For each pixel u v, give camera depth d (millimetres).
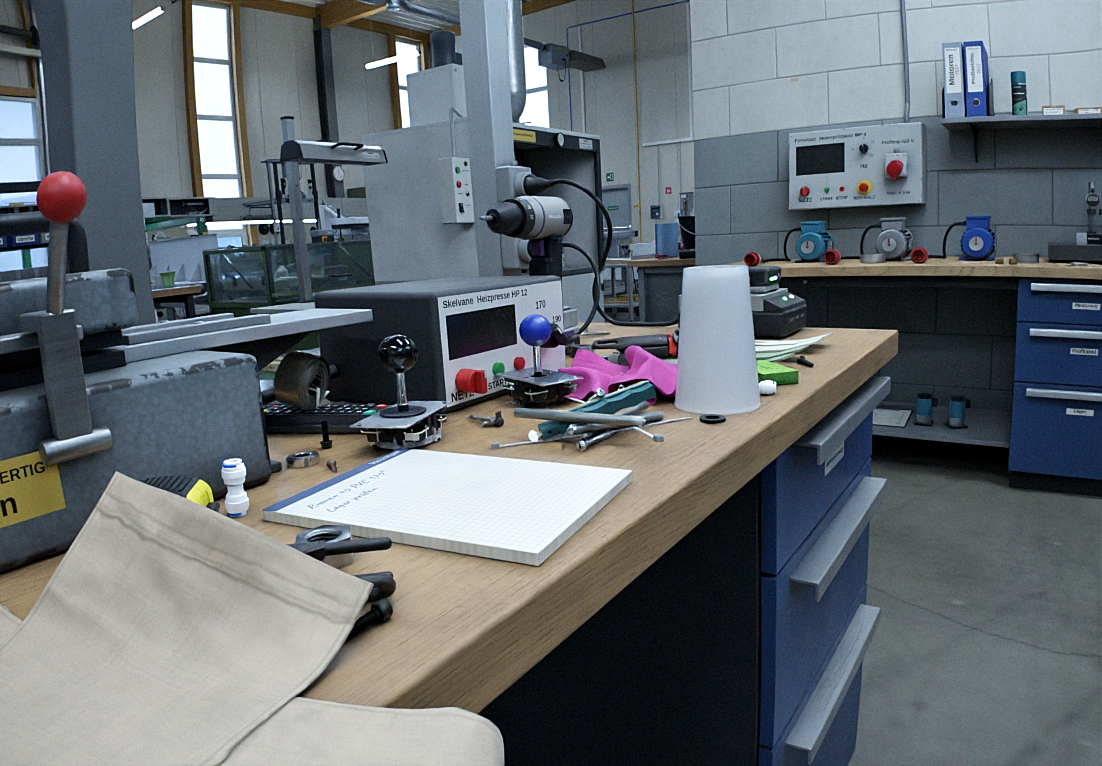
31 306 456
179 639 312
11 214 471
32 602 375
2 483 407
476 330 794
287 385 703
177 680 294
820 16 3422
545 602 382
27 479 421
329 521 466
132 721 266
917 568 2191
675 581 886
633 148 16460
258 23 14951
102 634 310
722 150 3820
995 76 3051
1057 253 2684
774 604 822
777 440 691
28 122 11180
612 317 9203
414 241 3548
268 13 15121
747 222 3818
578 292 4035
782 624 847
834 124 3493
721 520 836
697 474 541
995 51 3026
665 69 15701
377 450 648
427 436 648
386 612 350
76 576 325
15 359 461
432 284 867
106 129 1330
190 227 14083
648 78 15954
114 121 1341
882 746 1432
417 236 3531
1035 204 3070
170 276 4085
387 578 363
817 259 3327
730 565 841
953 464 3092
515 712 1085
